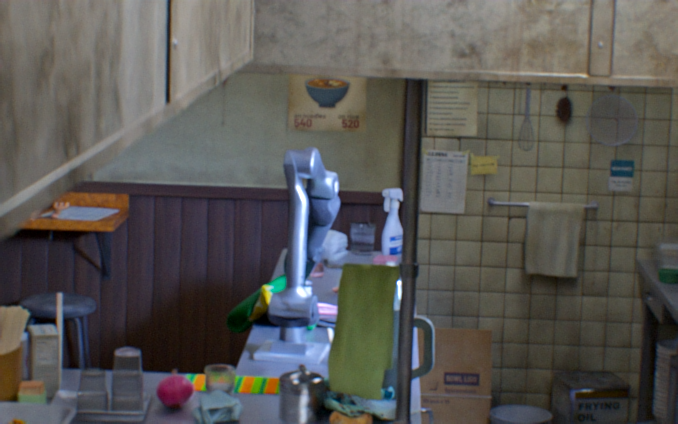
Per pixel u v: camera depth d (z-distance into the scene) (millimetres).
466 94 6240
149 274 6390
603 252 6316
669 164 6256
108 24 1018
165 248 6373
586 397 6108
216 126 6296
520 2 2452
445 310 6370
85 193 6335
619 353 6372
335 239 5196
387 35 2466
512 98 6241
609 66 2457
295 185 3915
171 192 6321
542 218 6229
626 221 6296
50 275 6405
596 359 6378
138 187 6323
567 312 6355
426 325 3581
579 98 6232
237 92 6274
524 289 6347
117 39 1053
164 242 6370
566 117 6202
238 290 6387
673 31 2450
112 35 1034
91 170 973
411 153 3270
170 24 1279
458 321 6375
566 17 2453
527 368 6395
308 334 4186
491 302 6359
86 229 6025
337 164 6302
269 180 6320
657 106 6226
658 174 6264
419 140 3270
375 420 3437
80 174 939
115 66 1050
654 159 6256
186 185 6316
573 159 6267
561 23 2454
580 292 6341
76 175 927
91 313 6421
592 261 6322
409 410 3354
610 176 6267
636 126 6167
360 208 6323
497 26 2458
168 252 6375
